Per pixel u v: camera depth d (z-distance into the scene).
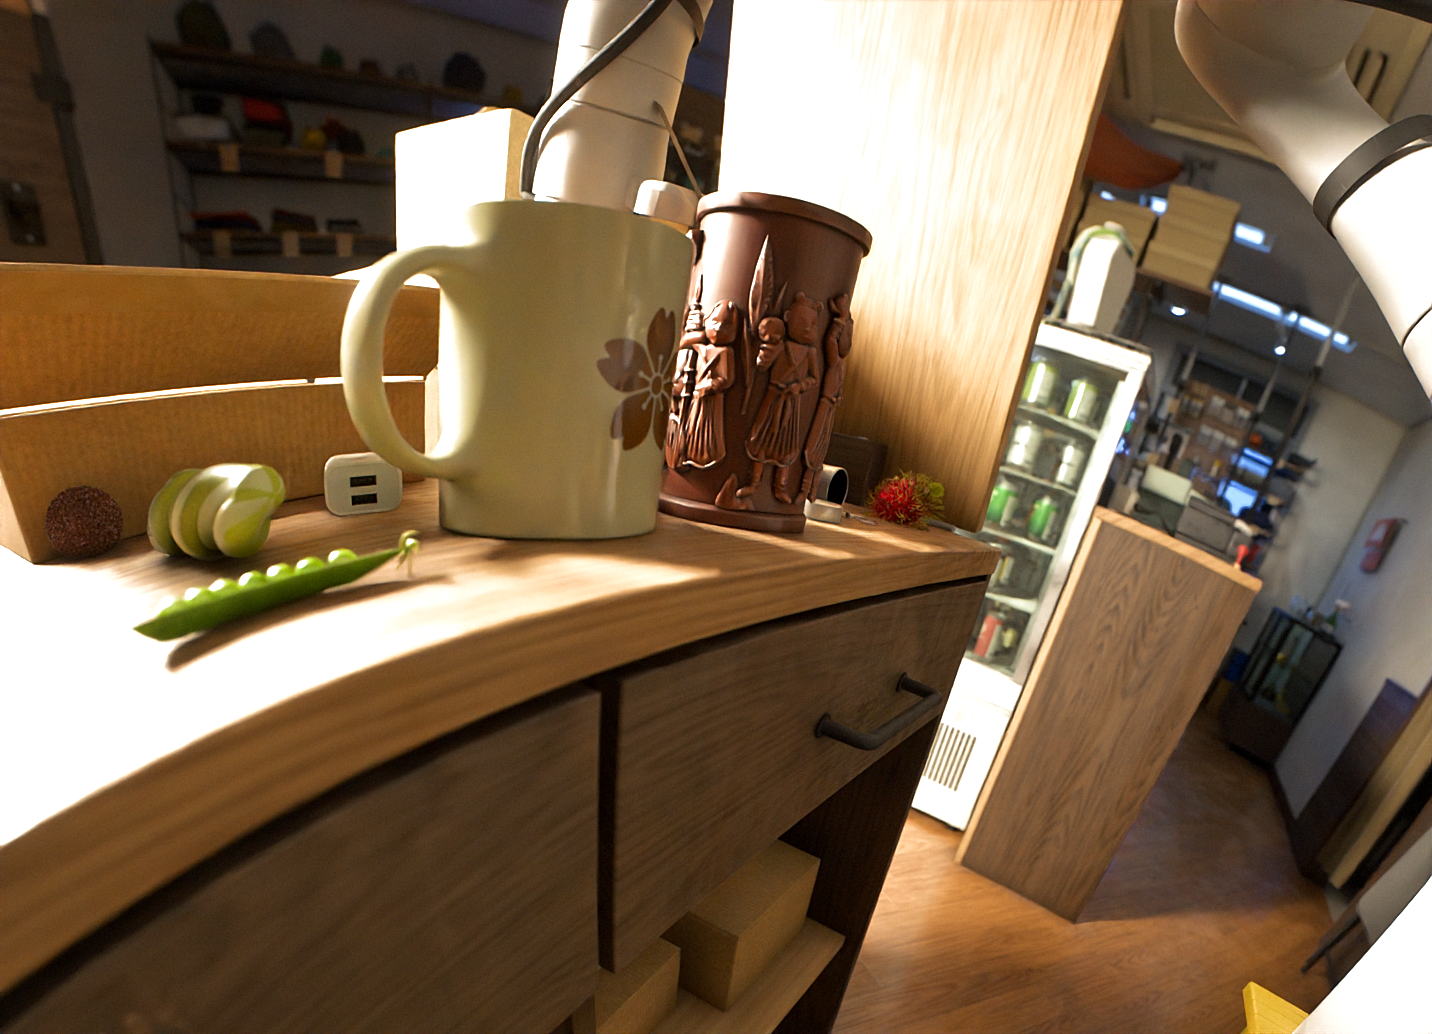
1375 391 2.296
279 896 0.121
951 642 0.508
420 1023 0.187
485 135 0.201
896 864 1.679
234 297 0.137
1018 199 0.275
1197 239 1.270
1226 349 2.745
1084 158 0.241
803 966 0.790
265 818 0.109
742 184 0.323
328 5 0.748
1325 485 3.007
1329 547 3.250
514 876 0.196
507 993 0.223
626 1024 0.608
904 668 0.436
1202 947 1.797
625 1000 0.587
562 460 0.187
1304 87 0.122
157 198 0.936
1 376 0.103
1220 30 0.114
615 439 0.191
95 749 0.080
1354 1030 0.329
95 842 0.077
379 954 0.159
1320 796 2.530
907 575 0.348
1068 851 1.579
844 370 0.243
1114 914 1.783
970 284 0.339
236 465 0.134
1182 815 2.480
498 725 0.162
